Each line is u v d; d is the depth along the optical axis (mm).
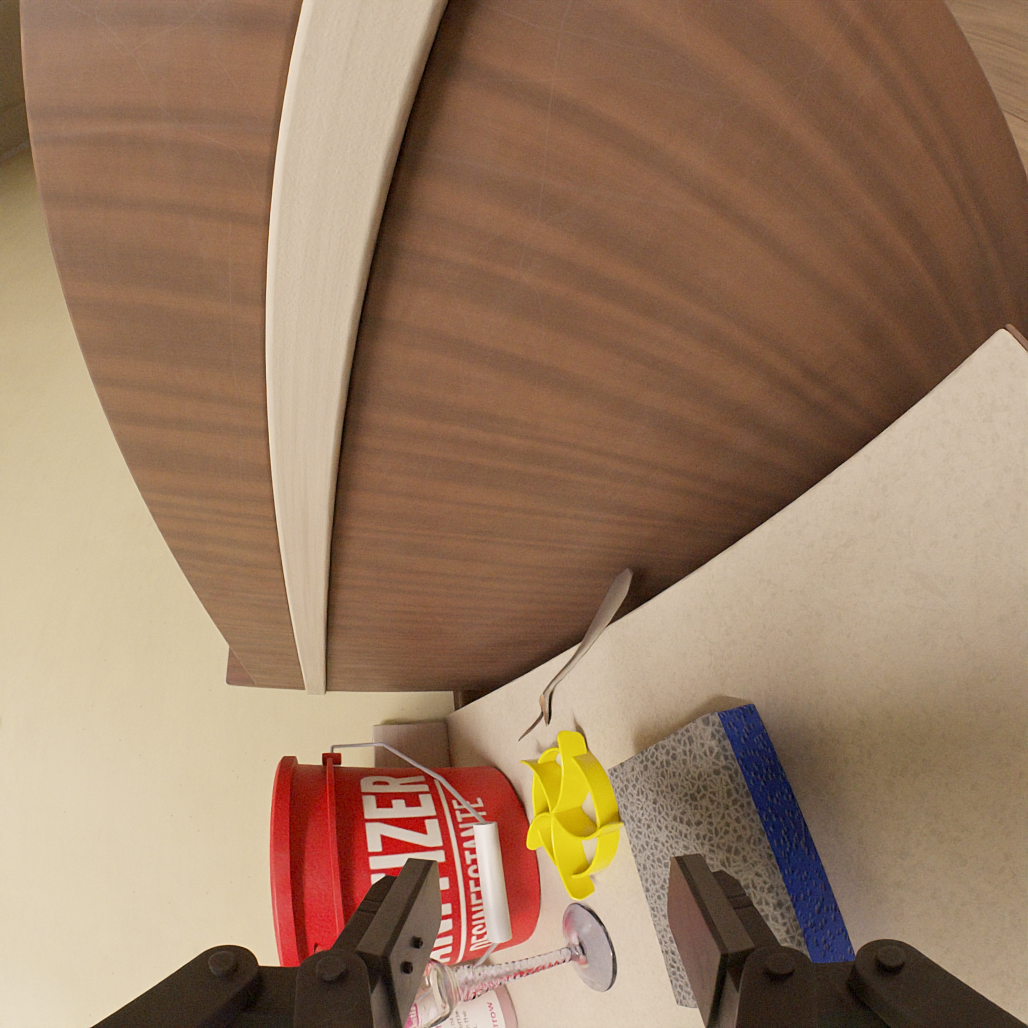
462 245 94
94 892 266
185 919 302
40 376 539
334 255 85
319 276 89
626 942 184
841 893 98
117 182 60
